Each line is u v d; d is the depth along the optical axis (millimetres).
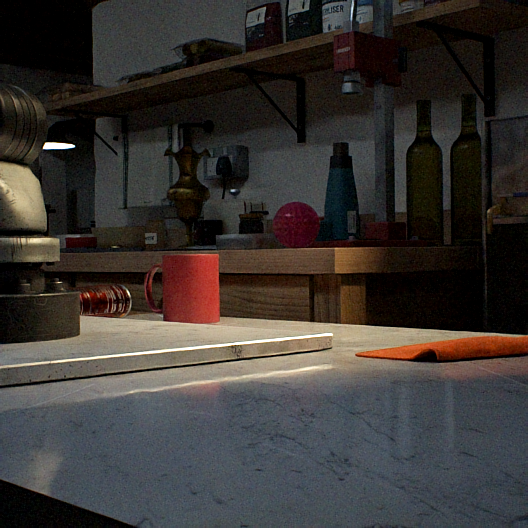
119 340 900
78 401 631
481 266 1760
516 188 1635
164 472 421
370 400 618
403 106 2223
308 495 378
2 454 465
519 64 1989
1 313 878
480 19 1858
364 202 2326
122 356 774
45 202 7665
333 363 828
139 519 347
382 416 557
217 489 389
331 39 2038
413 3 1999
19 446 484
